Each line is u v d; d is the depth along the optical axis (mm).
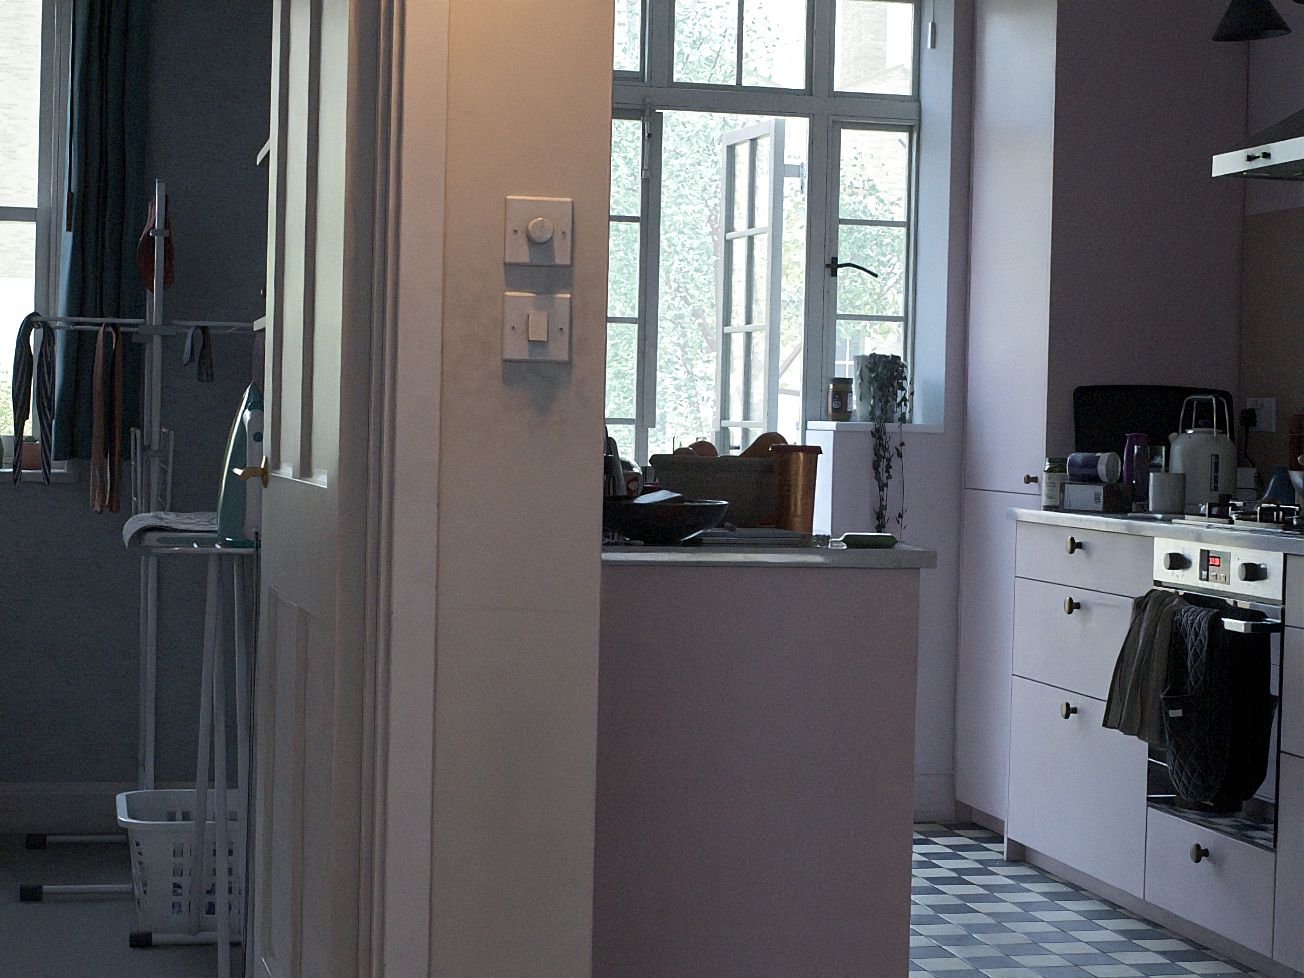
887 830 3956
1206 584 5114
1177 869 5230
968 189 6779
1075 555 5802
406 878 3019
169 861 5010
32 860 5863
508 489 3052
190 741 6337
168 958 4857
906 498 6764
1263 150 5154
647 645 3856
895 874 3962
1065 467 6104
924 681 6792
